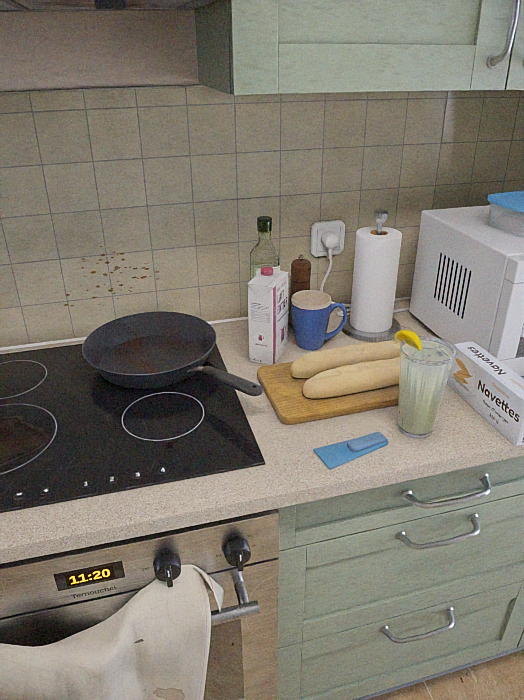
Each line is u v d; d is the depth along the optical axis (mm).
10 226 1137
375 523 1008
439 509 1040
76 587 826
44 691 791
